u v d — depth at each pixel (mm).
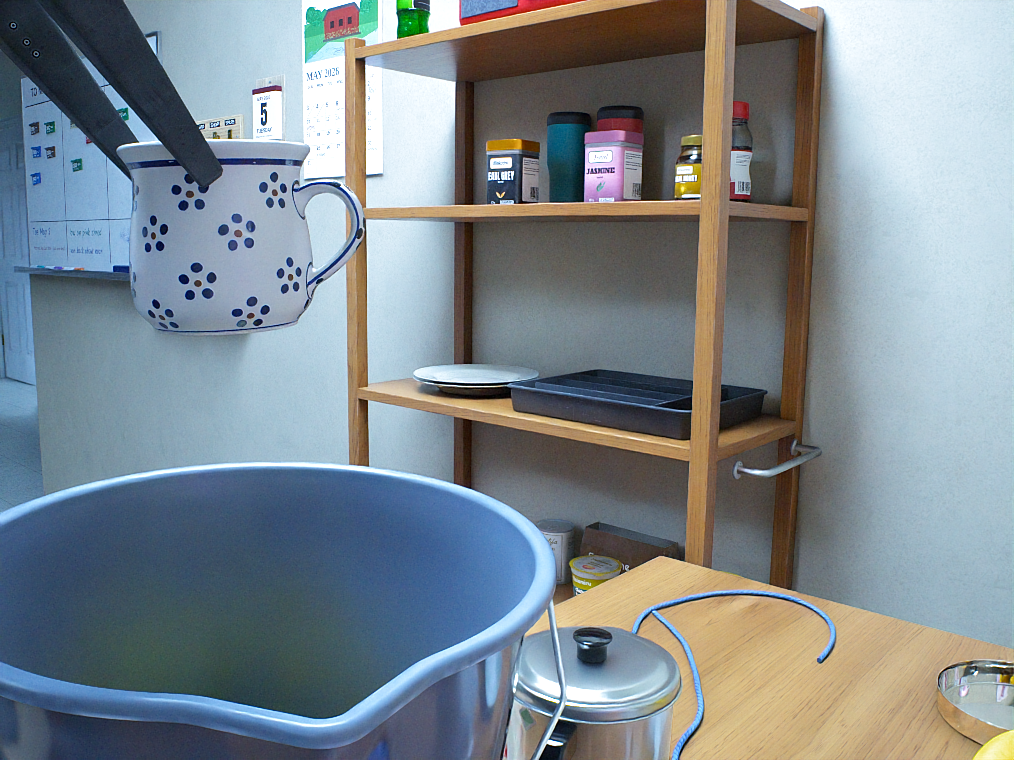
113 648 543
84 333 3251
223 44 2464
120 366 3080
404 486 586
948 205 1282
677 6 1229
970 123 1250
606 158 1408
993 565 1291
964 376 1293
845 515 1435
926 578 1358
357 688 601
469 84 1851
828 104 1383
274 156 402
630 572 1185
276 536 598
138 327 2961
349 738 299
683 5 1223
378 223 2108
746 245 1501
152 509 562
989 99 1229
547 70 1717
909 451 1357
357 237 429
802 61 1372
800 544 1492
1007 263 1238
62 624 510
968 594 1318
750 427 1392
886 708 832
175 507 571
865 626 1017
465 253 1897
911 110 1301
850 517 1430
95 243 3090
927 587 1358
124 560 549
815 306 1433
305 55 2215
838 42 1361
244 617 596
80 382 3319
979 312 1270
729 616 1046
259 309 406
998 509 1279
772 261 1473
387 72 2035
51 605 502
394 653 591
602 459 1748
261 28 2339
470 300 1924
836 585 1456
